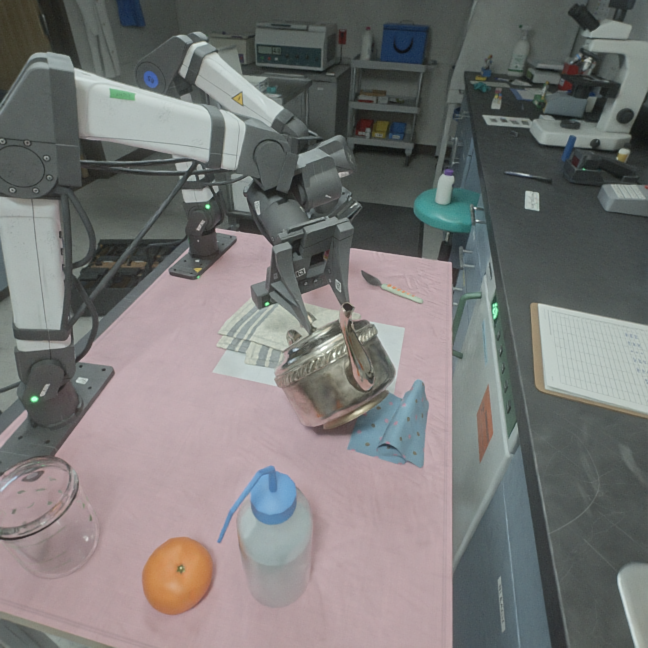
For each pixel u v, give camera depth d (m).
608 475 0.511
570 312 0.758
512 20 2.790
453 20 3.690
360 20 3.840
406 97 4.072
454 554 0.946
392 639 0.435
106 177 3.557
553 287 0.832
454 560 0.944
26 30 2.947
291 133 0.774
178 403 0.665
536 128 1.617
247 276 0.953
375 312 0.866
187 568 0.440
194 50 0.726
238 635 0.433
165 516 0.526
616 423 0.574
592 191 1.242
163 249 2.418
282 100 2.205
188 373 0.715
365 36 3.528
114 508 0.531
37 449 0.581
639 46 1.399
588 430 0.563
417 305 0.890
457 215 1.741
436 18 3.708
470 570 0.813
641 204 1.096
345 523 0.526
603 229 1.044
